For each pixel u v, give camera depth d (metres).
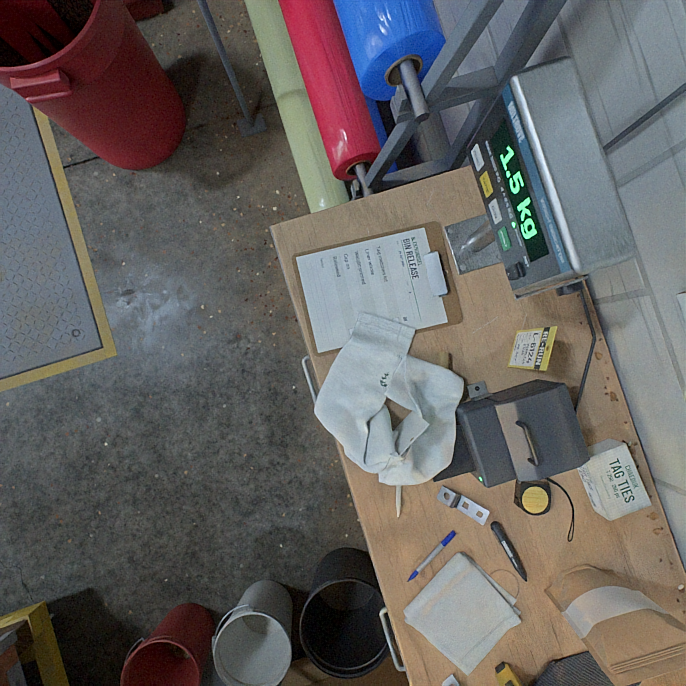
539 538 0.836
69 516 1.742
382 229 0.858
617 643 0.658
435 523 0.837
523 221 0.559
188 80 1.811
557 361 0.849
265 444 1.754
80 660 1.721
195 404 1.760
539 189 0.500
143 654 1.586
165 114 1.617
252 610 1.483
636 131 0.653
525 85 0.486
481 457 0.743
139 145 1.623
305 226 0.858
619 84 0.657
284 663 1.505
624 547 0.835
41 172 1.795
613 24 0.637
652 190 0.655
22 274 1.779
